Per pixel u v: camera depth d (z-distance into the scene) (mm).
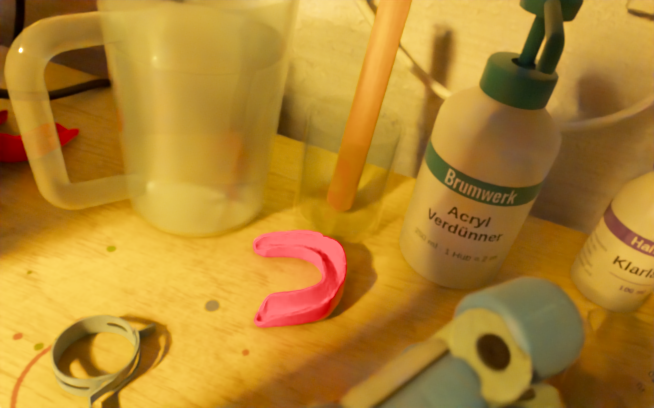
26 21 475
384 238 338
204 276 286
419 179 300
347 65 405
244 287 285
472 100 265
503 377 76
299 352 258
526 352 80
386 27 306
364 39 389
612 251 303
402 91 403
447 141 268
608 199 400
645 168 379
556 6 214
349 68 406
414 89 399
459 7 357
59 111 388
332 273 302
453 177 270
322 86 421
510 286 89
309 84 424
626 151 376
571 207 413
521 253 350
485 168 258
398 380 71
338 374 252
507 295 86
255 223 328
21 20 435
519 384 76
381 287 303
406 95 404
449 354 75
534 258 348
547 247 360
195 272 287
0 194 309
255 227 325
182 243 303
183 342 251
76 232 296
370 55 312
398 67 393
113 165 349
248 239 315
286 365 251
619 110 362
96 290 267
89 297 262
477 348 77
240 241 313
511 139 252
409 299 299
